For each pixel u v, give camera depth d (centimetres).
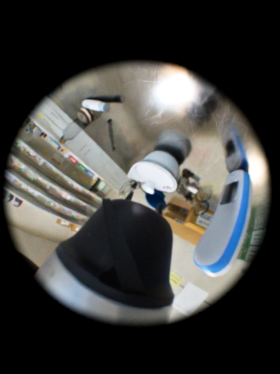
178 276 48.4
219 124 5.1
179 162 14.8
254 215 8.7
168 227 5.6
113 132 17.0
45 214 108.9
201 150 9.6
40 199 98.8
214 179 12.0
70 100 10.1
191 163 13.0
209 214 22.2
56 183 114.3
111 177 143.7
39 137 71.1
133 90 6.4
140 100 7.6
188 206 30.4
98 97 8.7
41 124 46.7
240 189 5.3
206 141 7.9
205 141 8.0
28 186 68.3
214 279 31.1
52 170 105.3
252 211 8.7
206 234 6.4
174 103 6.1
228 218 5.1
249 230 12.5
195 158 11.5
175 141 11.2
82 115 12.9
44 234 108.7
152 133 12.3
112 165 138.3
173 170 12.5
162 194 36.7
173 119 8.1
